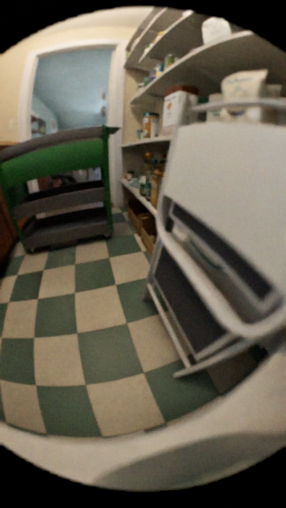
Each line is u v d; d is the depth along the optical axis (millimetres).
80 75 1102
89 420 226
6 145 572
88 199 813
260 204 140
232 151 161
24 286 662
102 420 236
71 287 707
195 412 263
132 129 1118
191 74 248
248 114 157
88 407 270
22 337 429
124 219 1352
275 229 125
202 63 160
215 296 253
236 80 120
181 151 276
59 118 3254
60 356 415
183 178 285
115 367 419
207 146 204
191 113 244
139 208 1349
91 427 202
